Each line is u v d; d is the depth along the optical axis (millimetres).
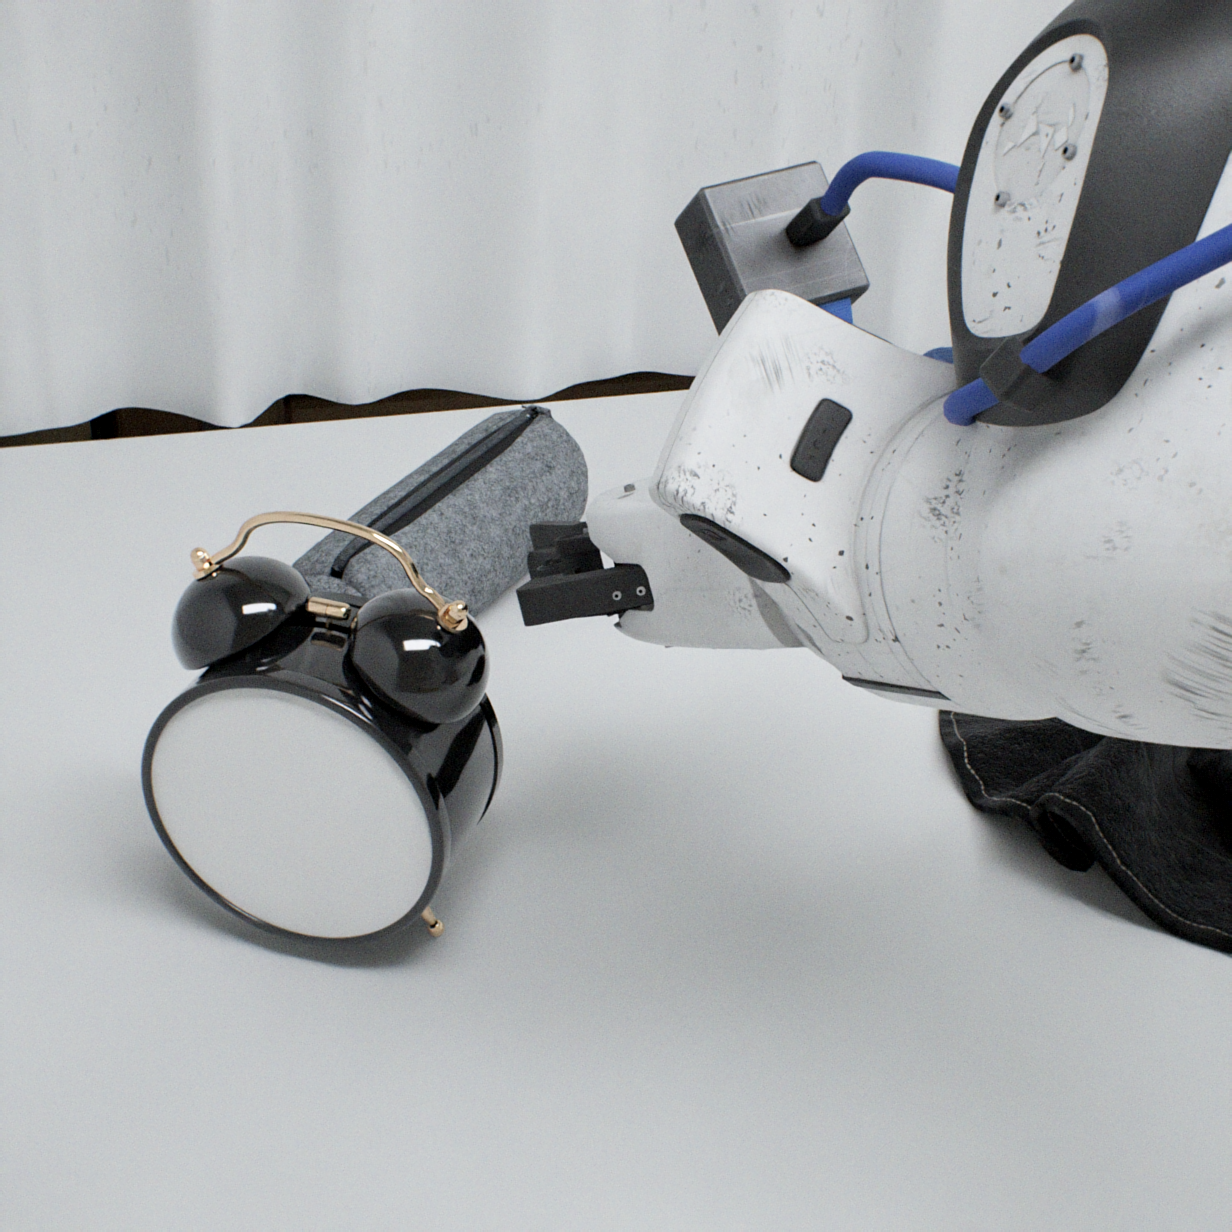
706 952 743
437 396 1171
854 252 605
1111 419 454
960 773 831
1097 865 795
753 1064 697
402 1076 686
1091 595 449
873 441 535
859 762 845
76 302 1035
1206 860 793
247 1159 654
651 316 1131
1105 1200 655
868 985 733
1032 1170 664
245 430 1068
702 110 1068
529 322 1089
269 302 1067
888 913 766
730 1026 712
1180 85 444
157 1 968
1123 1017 725
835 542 531
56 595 928
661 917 758
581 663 898
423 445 1063
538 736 851
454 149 1048
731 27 1047
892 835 805
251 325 1054
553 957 738
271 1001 714
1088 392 454
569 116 1043
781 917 761
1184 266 423
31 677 873
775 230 597
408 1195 644
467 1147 662
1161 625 434
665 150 1081
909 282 1141
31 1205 637
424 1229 634
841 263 602
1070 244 450
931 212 1123
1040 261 461
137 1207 637
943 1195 653
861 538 529
